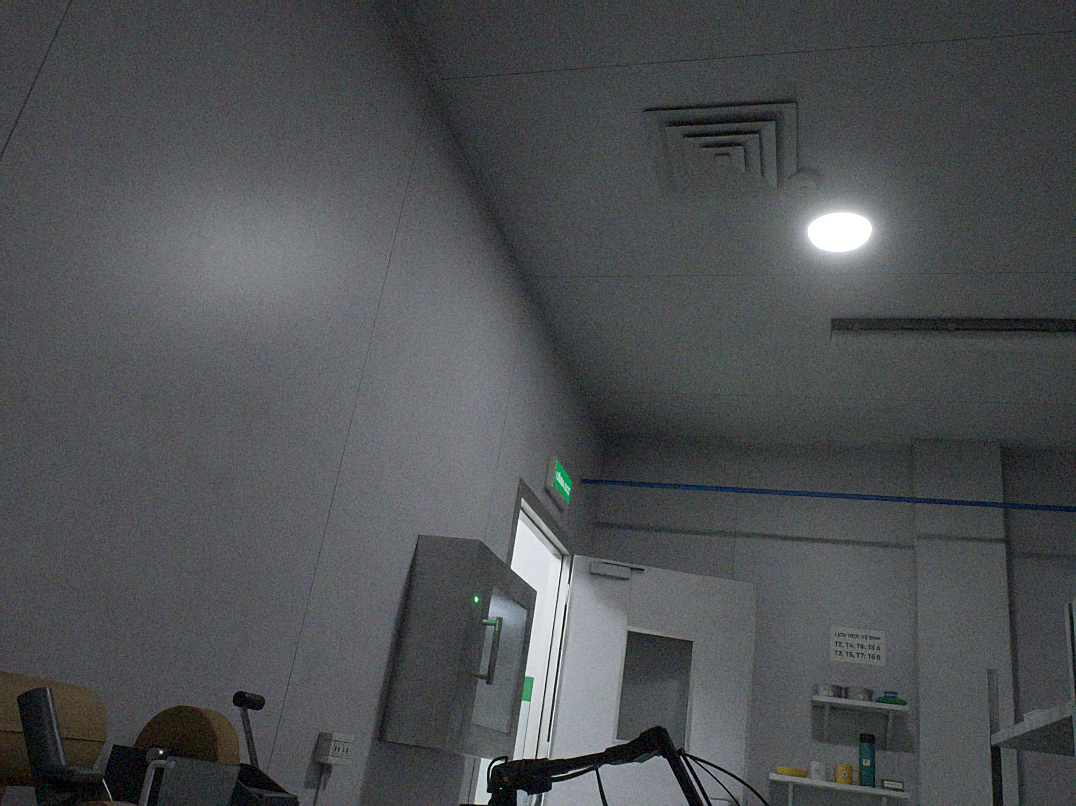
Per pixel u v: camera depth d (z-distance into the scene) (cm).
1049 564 446.5
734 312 382.1
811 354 406.7
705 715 435.3
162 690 168.9
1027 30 230.2
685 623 450.6
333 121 222.1
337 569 231.0
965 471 462.3
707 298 374.8
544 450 410.2
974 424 449.6
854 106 263.1
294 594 211.8
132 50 156.3
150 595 164.9
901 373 411.0
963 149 272.9
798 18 237.0
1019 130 262.4
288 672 210.4
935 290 345.0
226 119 181.8
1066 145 265.2
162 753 149.1
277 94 198.7
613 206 325.1
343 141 227.1
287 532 208.1
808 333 389.6
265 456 198.6
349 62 228.7
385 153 249.4
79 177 146.0
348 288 231.9
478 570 273.1
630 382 462.5
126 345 157.2
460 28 257.2
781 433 495.6
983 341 358.1
